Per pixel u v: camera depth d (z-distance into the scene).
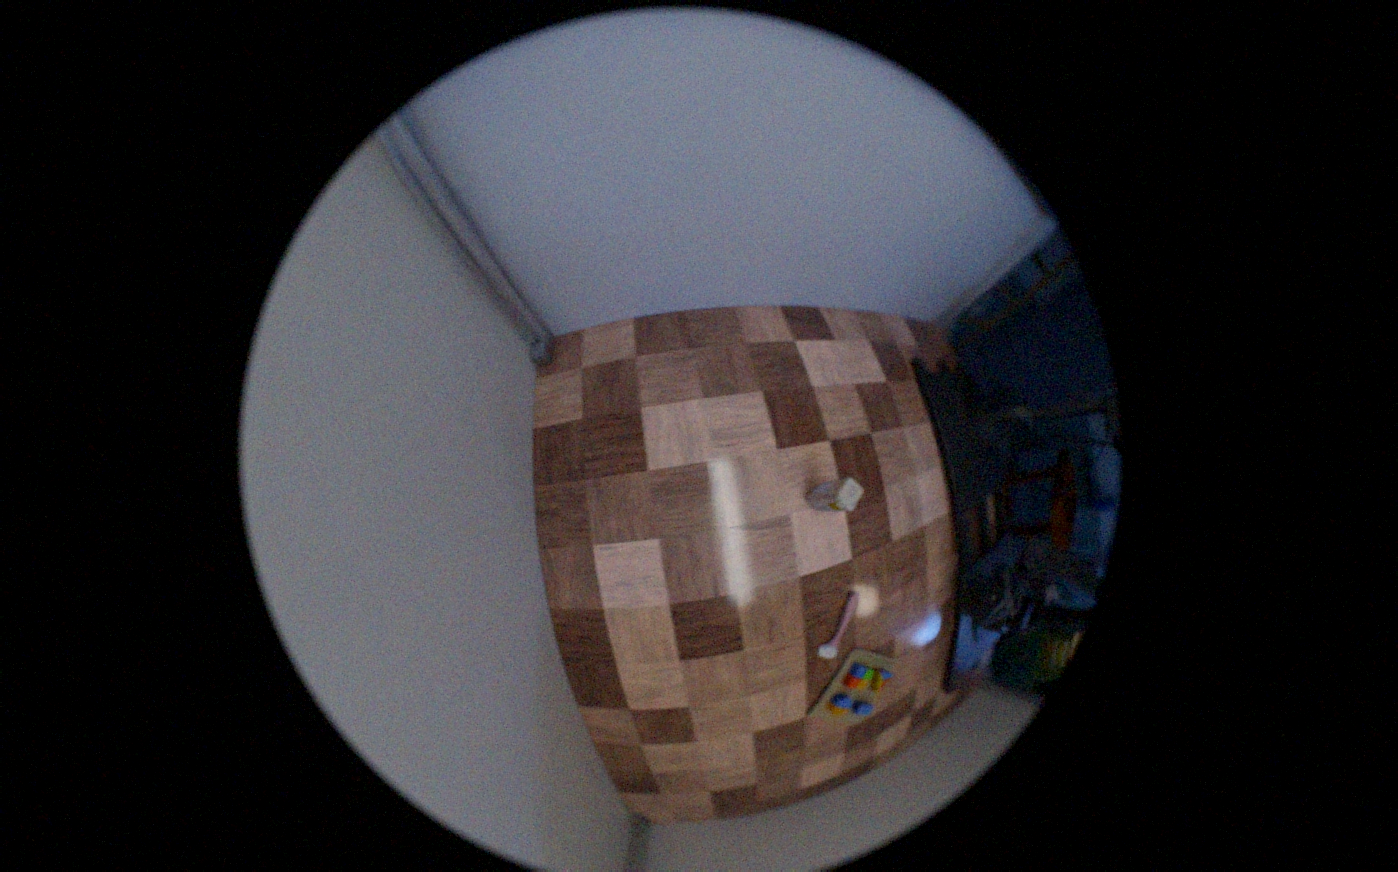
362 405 0.105
